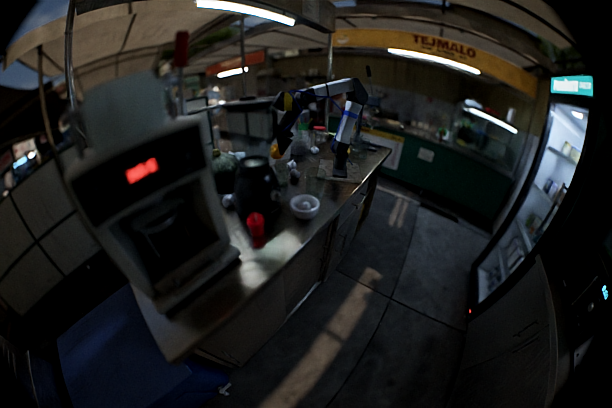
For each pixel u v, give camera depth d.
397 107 3.845
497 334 0.424
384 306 1.137
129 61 2.598
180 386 0.336
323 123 5.353
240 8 0.504
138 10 0.582
